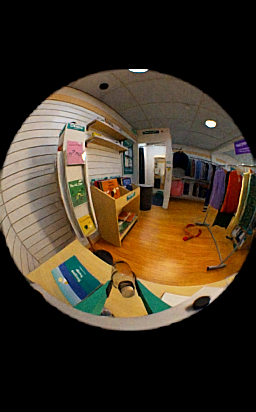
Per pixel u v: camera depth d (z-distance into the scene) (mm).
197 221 1506
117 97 497
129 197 1100
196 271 464
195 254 731
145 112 951
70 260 151
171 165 1846
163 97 397
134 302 67
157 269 696
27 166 202
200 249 773
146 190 2052
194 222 1497
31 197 300
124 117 1176
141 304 60
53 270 87
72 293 52
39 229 366
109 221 966
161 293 81
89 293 72
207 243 813
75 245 225
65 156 300
